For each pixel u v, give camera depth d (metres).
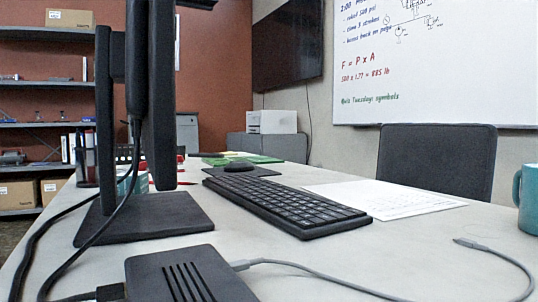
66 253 0.327
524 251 0.329
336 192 0.649
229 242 0.379
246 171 0.927
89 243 0.317
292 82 2.929
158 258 0.263
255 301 0.200
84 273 0.284
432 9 1.690
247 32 3.873
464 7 1.521
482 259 0.317
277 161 1.157
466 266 0.303
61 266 0.279
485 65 1.452
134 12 0.283
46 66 2.796
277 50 3.158
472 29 1.495
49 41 2.787
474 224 0.435
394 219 0.466
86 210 0.503
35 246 0.338
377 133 2.135
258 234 0.407
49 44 2.790
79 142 0.683
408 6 1.833
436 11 1.669
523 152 1.328
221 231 0.418
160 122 0.239
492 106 1.436
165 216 0.445
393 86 1.978
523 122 1.311
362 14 2.184
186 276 0.233
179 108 3.517
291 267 0.312
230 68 3.795
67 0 2.831
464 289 0.259
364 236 0.399
